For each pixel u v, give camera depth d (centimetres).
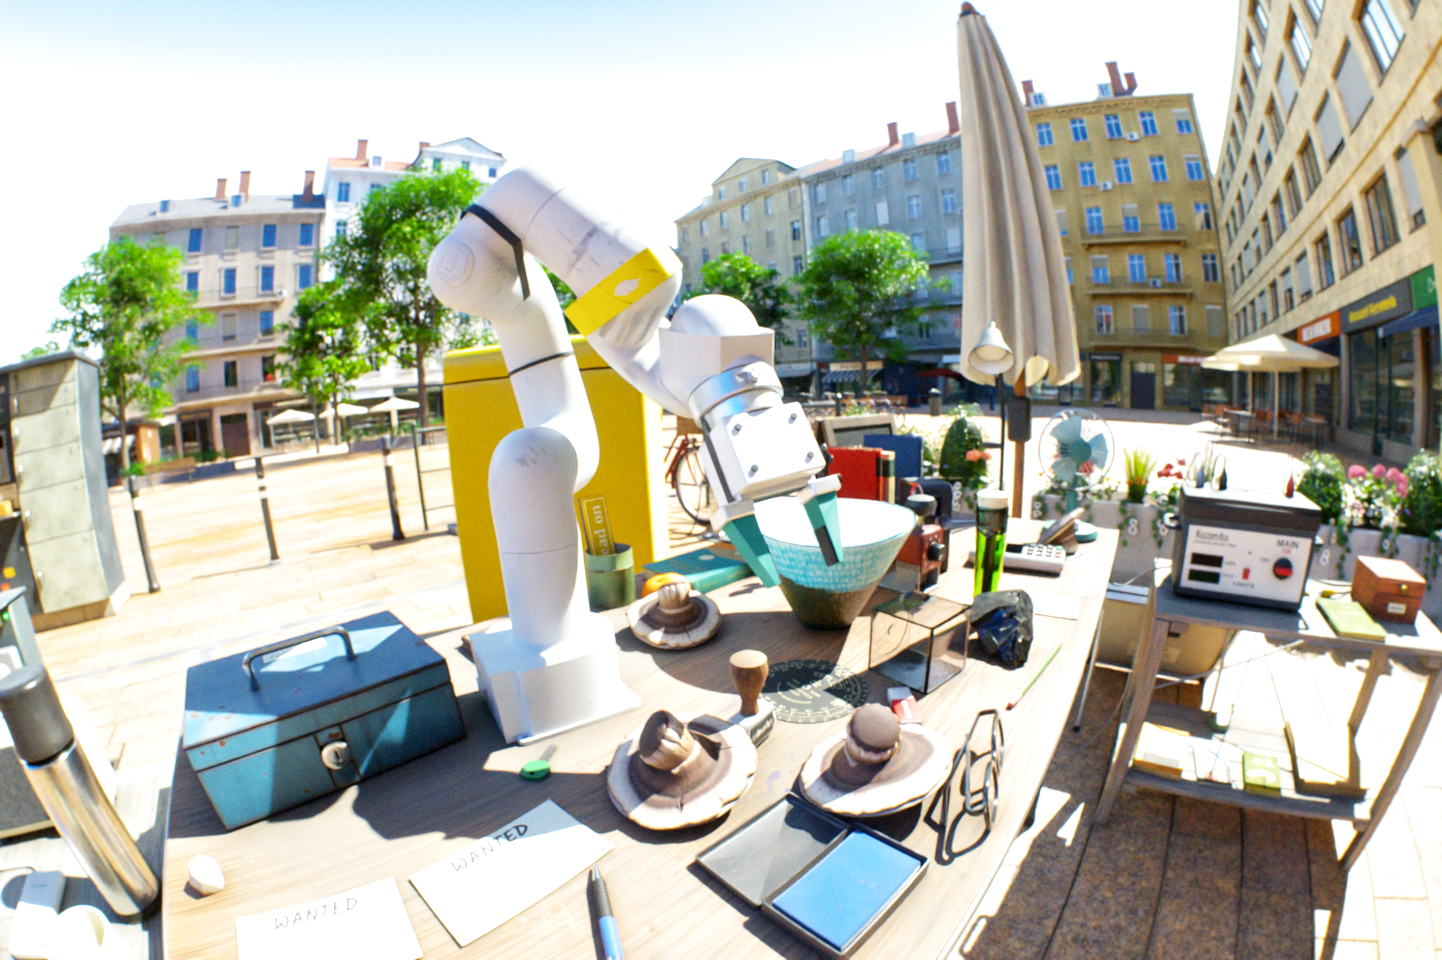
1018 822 30.1
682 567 87.4
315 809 31.5
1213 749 87.3
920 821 32.3
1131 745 89.4
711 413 41.5
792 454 40.2
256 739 29.0
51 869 16.4
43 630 165.7
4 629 32.0
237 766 27.4
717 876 28.5
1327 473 147.7
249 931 17.9
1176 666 141.5
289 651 41.5
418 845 30.1
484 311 46.0
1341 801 51.0
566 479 46.9
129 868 20.8
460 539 199.7
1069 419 91.6
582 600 49.5
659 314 44.8
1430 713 33.5
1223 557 80.4
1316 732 72.2
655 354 48.3
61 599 178.4
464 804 35.3
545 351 55.1
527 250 43.3
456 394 189.8
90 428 208.0
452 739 43.1
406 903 24.6
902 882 25.9
